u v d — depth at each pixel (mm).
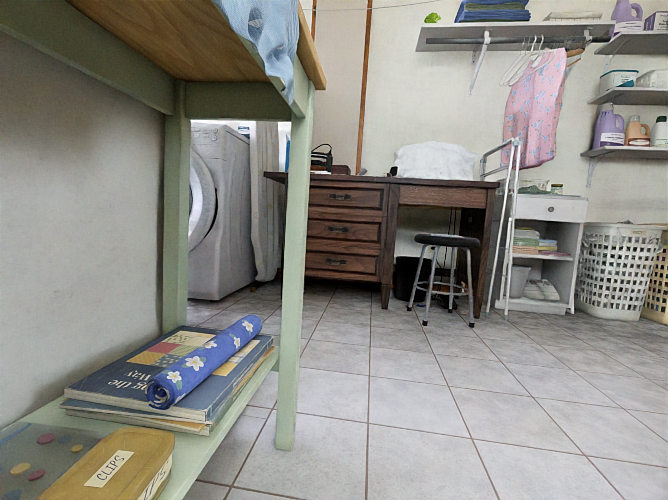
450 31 2021
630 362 1323
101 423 434
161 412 424
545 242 2102
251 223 2031
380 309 1870
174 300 714
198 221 1668
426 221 2385
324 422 815
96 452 325
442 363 1202
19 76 421
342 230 1858
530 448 767
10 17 368
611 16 2030
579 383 1111
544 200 1892
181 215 701
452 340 1446
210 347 509
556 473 693
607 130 2020
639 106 2126
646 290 1922
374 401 923
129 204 627
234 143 1821
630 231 1877
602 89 2057
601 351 1427
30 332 460
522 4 1930
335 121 2378
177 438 415
